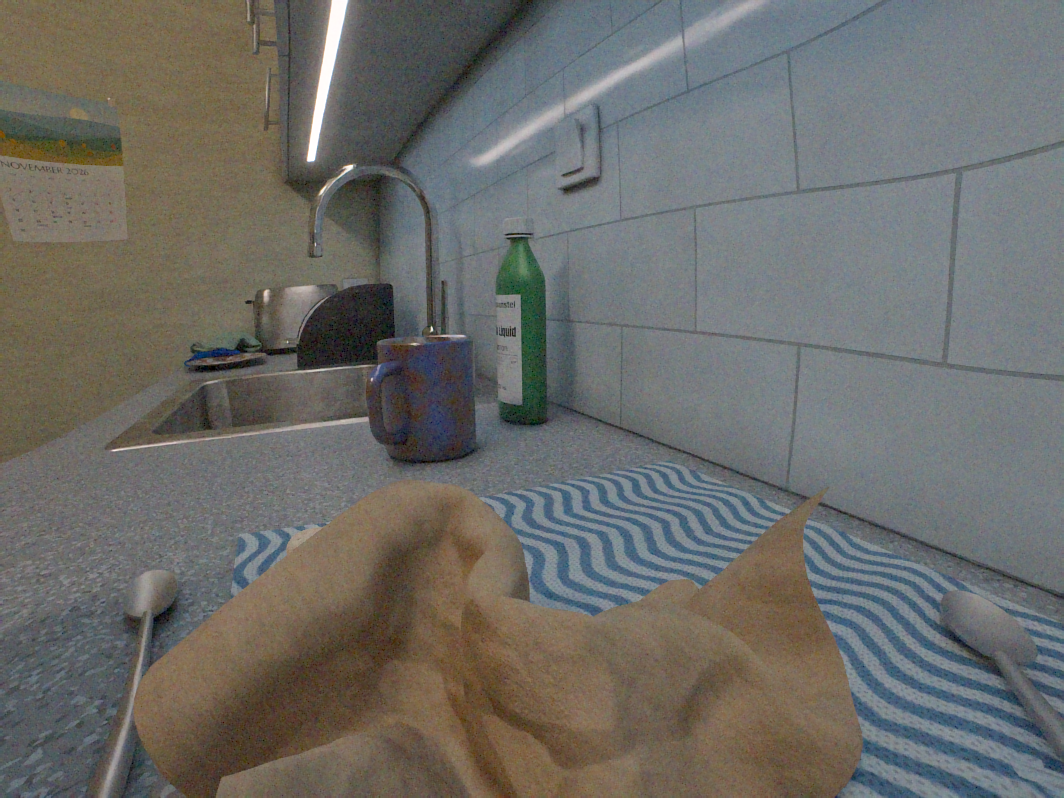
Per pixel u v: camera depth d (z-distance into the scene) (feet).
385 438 1.232
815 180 0.882
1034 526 0.603
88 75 3.754
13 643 0.537
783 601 0.397
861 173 0.785
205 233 4.506
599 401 1.737
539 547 0.862
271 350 4.409
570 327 1.859
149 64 3.920
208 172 4.383
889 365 0.801
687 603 0.500
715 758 0.326
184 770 0.300
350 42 2.088
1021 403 0.604
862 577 0.678
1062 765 0.369
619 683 0.305
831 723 0.313
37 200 3.753
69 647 0.527
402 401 1.292
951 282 0.673
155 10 3.867
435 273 2.655
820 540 0.815
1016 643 0.480
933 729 0.399
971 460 0.672
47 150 3.724
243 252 4.730
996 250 0.610
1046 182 0.560
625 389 1.594
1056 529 0.584
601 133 1.527
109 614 0.594
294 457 1.377
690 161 1.200
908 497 0.780
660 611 0.360
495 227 2.387
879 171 0.752
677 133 1.221
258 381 3.048
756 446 1.132
